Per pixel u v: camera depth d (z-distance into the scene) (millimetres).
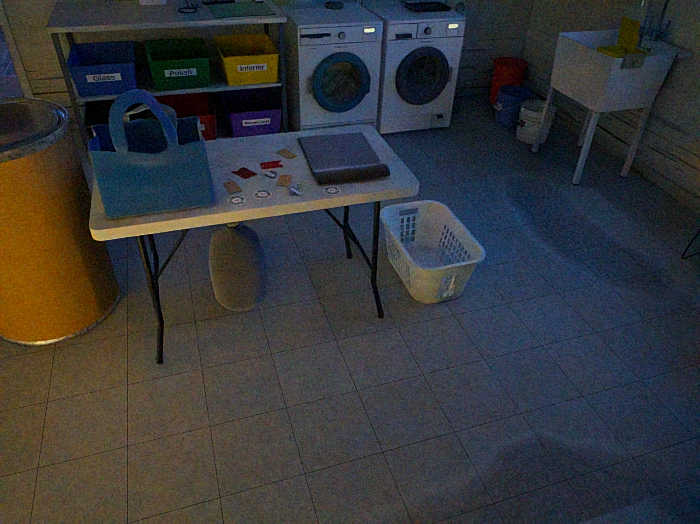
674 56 3253
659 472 1972
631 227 3280
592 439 2074
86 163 3678
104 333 2425
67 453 1948
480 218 3301
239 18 3390
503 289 2770
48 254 2141
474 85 4914
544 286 2801
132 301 2599
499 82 4649
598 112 3371
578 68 3413
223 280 2397
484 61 4799
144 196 1819
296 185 2048
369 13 3816
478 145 4125
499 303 2682
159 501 1819
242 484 1878
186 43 3849
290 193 2010
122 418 2074
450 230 2835
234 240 2334
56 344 2363
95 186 2008
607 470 1971
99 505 1801
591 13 4004
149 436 2015
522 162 3923
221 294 2466
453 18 3804
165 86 3536
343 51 3699
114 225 1810
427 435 2062
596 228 3258
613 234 3212
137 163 1750
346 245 2851
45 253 2130
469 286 2779
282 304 2620
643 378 2327
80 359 2300
